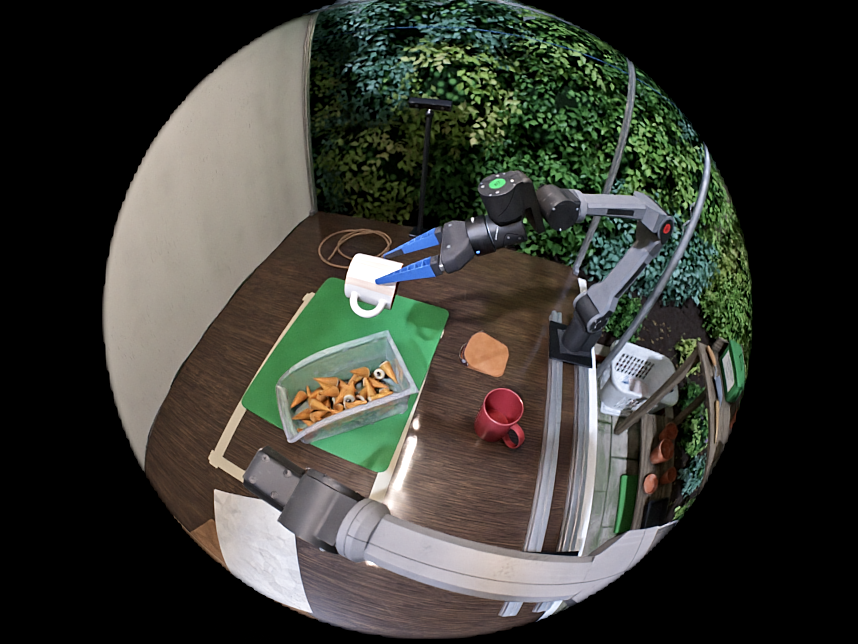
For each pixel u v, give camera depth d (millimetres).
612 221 2029
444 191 2352
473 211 2225
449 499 535
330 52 1786
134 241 395
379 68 1705
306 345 747
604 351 1878
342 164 2244
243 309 811
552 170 1869
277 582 343
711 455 580
